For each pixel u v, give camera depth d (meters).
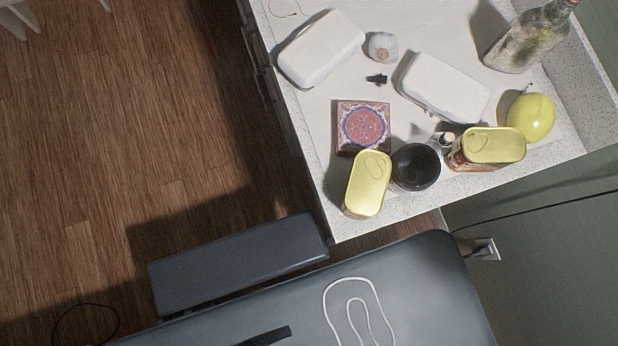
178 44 1.663
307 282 0.877
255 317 0.856
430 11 0.724
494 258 1.162
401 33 0.713
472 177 0.663
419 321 0.861
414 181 0.649
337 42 0.655
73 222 1.498
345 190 0.620
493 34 0.718
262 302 0.864
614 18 0.560
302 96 0.683
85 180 1.533
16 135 1.564
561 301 0.912
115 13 1.688
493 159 0.583
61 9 1.687
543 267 0.940
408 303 0.869
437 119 0.680
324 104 0.681
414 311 0.865
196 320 0.855
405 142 0.670
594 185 0.701
